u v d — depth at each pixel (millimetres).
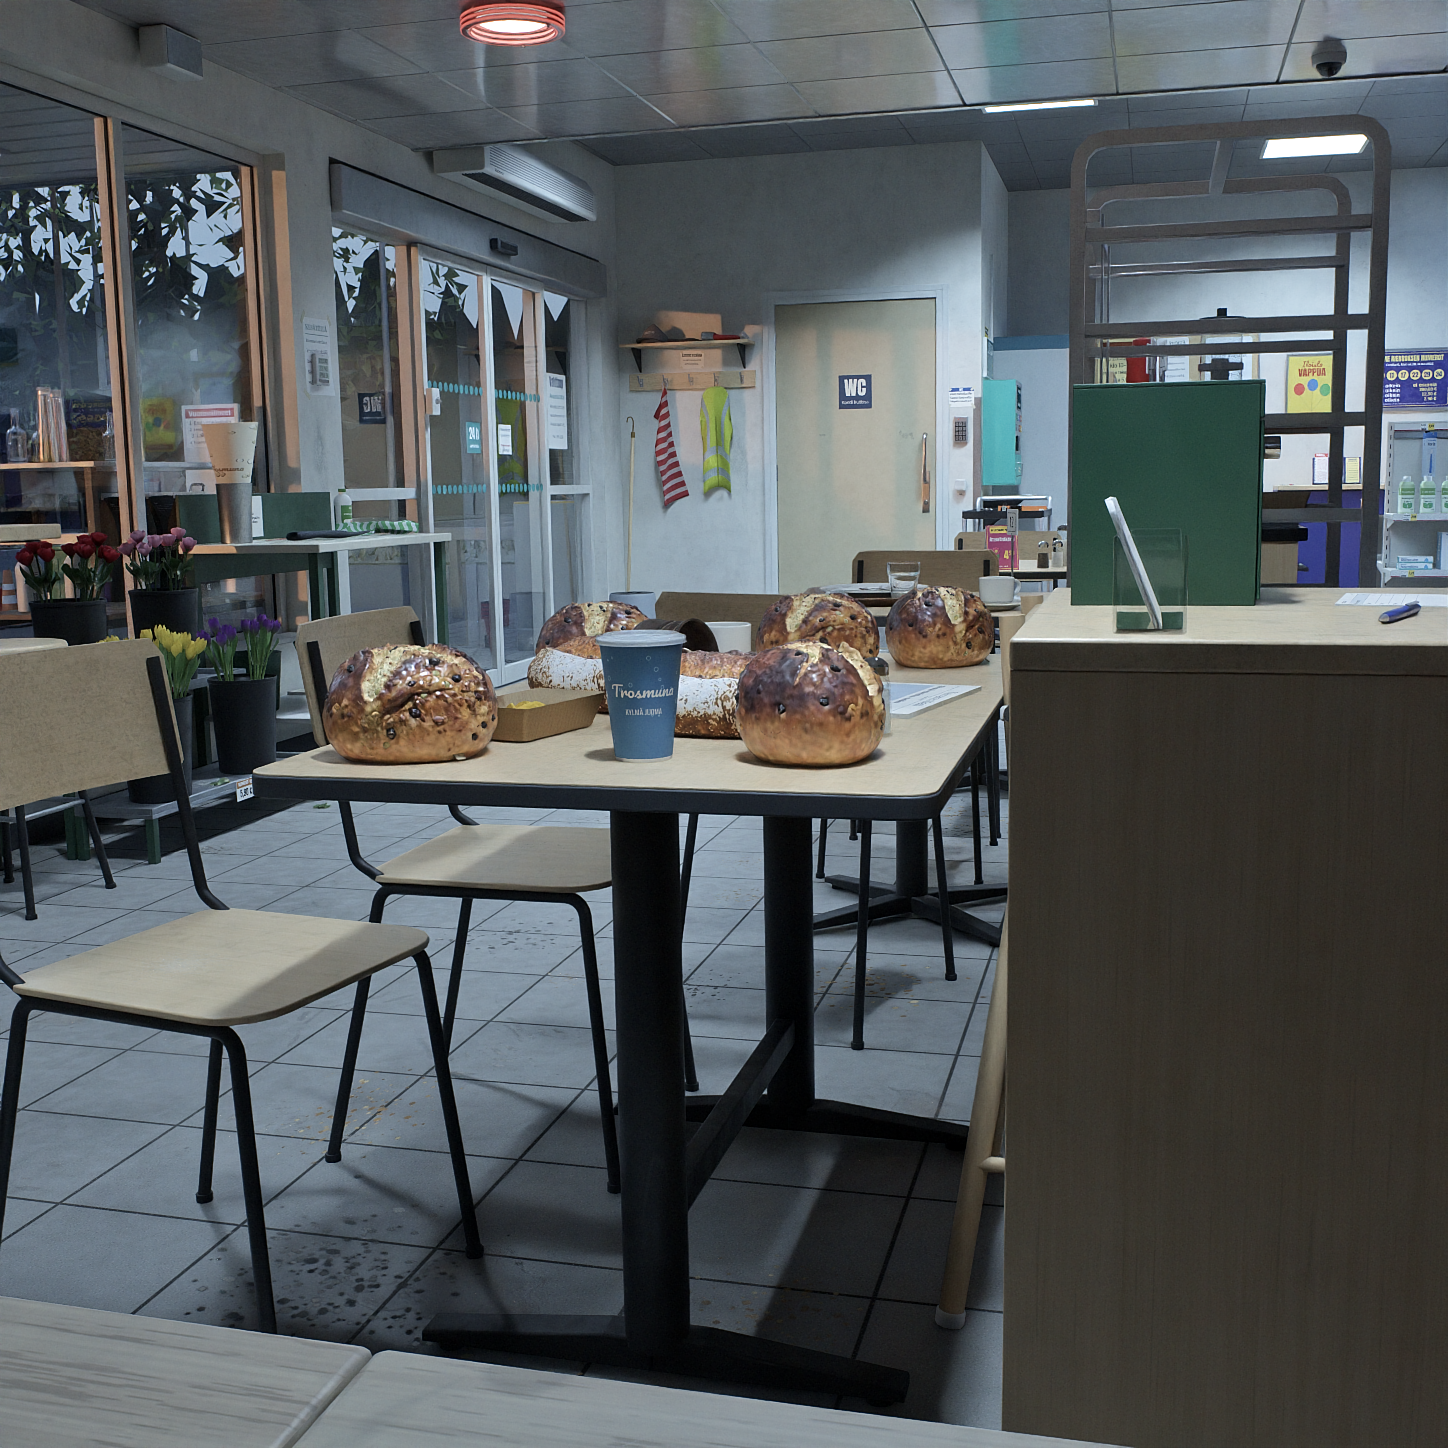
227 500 5481
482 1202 2328
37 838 4807
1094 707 1215
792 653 1609
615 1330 1866
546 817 5047
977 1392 1816
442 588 6343
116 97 5190
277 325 6215
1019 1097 1275
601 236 9616
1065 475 10036
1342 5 5170
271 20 5136
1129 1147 1258
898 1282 2072
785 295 9640
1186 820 1210
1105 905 1235
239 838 4820
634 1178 1805
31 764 2033
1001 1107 2390
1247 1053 1223
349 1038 2446
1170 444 1473
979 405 9452
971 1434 202
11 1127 1931
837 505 9761
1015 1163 1284
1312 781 1182
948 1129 2484
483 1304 2035
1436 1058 1188
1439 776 1159
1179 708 1199
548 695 1938
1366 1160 1212
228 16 5080
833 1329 1959
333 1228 2253
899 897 3793
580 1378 217
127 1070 2887
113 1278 2116
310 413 6341
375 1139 2562
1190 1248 1257
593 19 5209
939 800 1476
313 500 6340
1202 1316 1262
